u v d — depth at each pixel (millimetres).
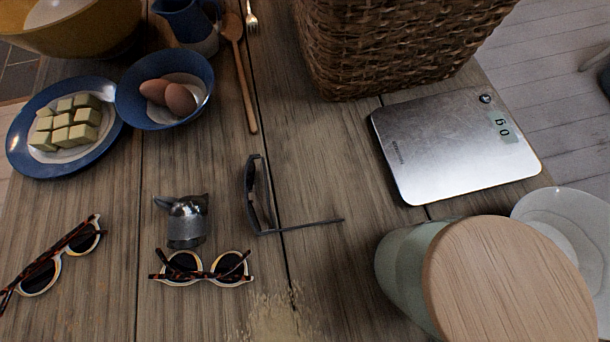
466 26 301
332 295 301
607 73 1221
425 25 283
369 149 373
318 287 305
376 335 284
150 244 332
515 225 161
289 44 460
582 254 286
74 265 325
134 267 322
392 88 404
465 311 143
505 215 329
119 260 326
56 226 346
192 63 385
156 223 342
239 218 340
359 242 323
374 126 368
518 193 339
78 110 383
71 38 352
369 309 294
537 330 139
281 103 410
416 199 324
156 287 311
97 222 346
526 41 1395
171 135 395
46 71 457
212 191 357
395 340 281
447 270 152
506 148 346
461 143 352
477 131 358
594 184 1075
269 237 329
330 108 403
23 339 295
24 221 350
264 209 344
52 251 310
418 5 255
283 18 487
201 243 301
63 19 325
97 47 388
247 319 294
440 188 328
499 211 331
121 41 415
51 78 450
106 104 412
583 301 143
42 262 311
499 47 1386
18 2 414
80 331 296
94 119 388
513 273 150
